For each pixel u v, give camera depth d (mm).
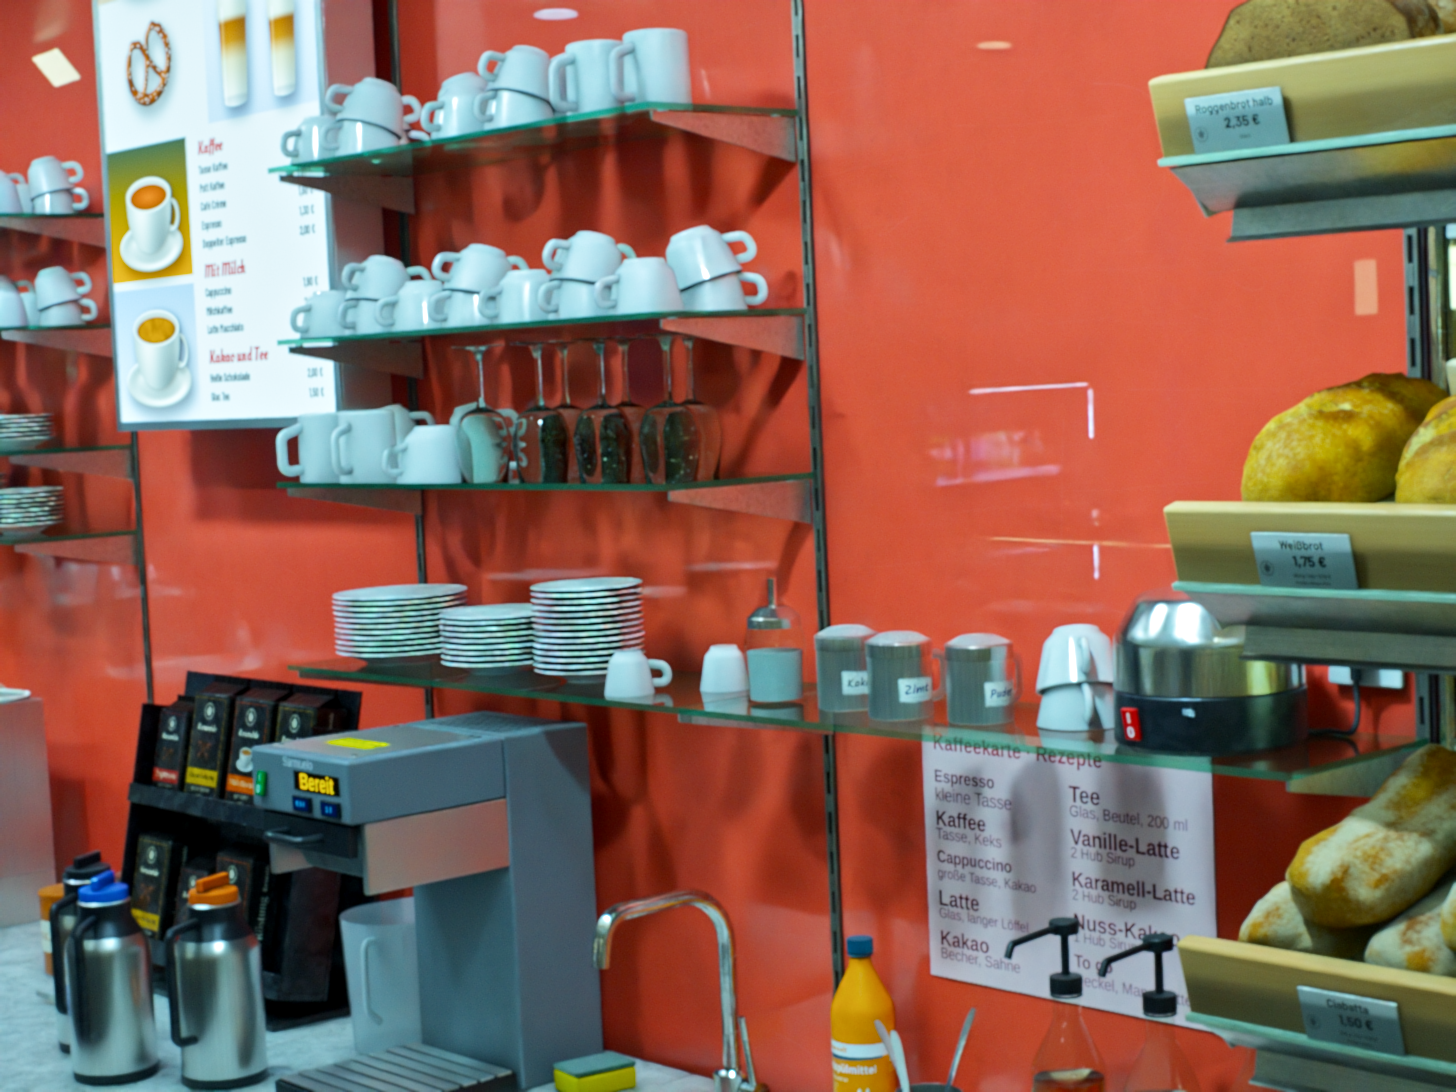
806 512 2983
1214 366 2532
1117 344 2624
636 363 3219
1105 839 2689
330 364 3510
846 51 2888
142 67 3842
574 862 3231
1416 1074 1905
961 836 2850
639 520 3240
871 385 2903
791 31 2953
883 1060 2870
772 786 3088
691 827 3212
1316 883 1920
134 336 3928
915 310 2840
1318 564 1882
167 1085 3277
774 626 2809
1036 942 2776
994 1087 2846
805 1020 3078
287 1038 3494
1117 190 2607
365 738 3177
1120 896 2679
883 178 2860
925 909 2906
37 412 4500
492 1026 3220
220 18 3658
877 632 2763
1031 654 2751
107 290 4265
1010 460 2751
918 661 2650
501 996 3199
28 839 4339
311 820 3070
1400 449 1965
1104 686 2529
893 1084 2884
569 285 2950
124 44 3879
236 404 3710
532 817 3182
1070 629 2553
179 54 3755
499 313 3043
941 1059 2907
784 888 3087
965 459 2801
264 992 3554
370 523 3712
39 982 3893
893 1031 2685
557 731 3207
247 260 3654
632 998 3333
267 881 3678
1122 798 2666
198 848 3877
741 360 3067
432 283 3214
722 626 3134
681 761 3216
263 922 3674
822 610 2996
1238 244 2497
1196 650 2311
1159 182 2565
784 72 2968
